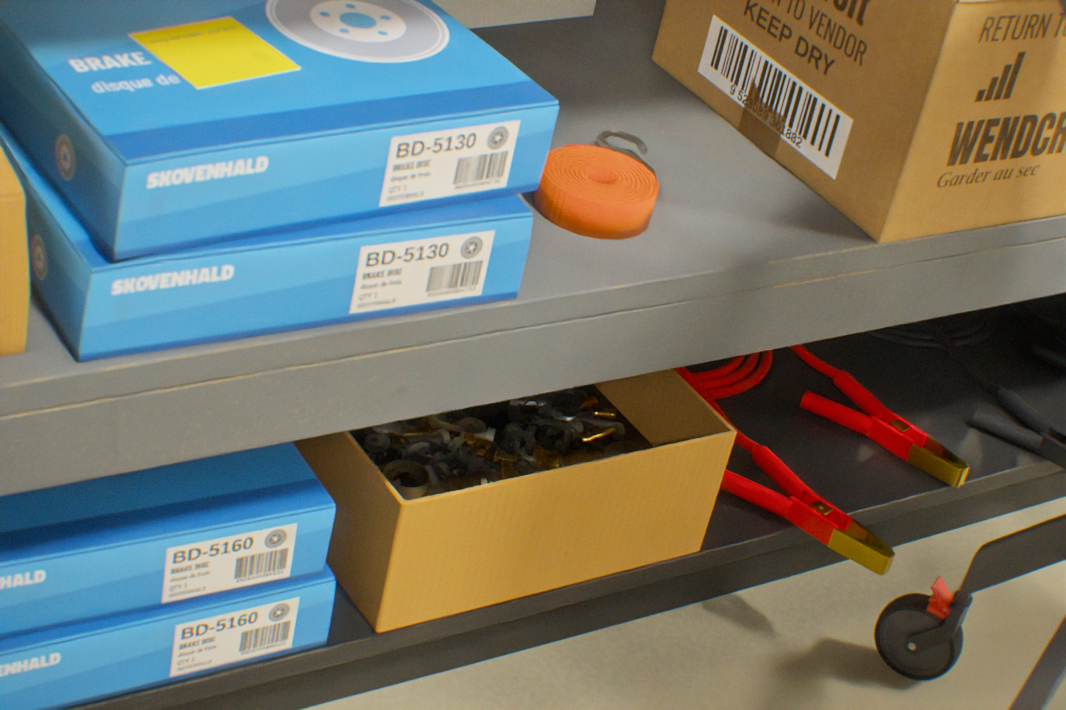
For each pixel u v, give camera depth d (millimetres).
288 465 1367
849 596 1727
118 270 1105
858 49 1441
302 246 1163
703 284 1371
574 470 1456
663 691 1572
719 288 1383
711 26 1578
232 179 1116
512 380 1319
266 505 1325
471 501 1412
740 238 1418
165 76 1157
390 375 1254
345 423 1255
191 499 1313
